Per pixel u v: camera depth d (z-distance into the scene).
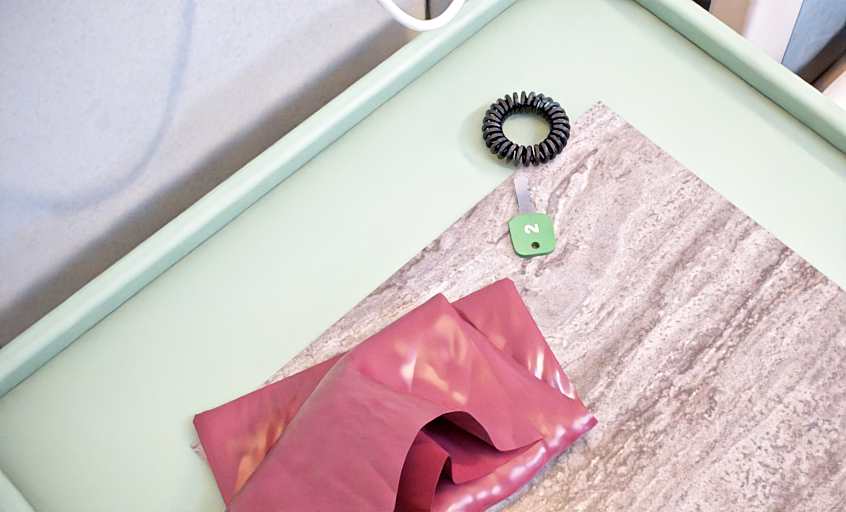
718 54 0.683
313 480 0.510
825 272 0.623
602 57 0.688
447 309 0.581
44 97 0.591
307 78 0.757
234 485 0.554
